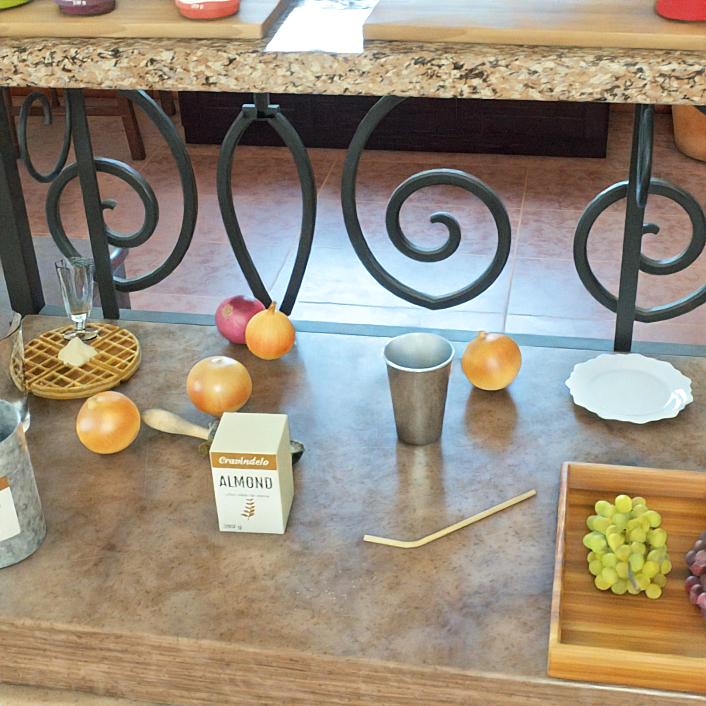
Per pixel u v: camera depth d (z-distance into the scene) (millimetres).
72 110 1599
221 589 1268
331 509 1375
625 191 1540
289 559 1304
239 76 1216
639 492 1365
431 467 1435
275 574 1285
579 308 2953
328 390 1587
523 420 1510
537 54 1160
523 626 1204
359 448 1473
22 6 1330
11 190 1706
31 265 1786
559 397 1551
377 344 1682
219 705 1251
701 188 3530
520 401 1547
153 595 1264
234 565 1299
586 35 1168
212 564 1302
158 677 1245
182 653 1217
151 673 1243
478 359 1530
